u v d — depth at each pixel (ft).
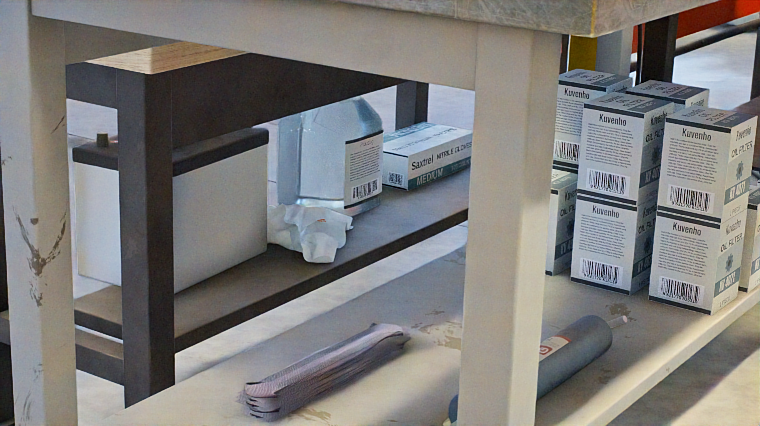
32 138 4.642
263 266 7.102
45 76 4.633
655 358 6.133
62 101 4.719
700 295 6.648
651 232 6.938
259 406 5.424
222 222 6.913
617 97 6.895
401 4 3.612
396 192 8.425
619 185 6.755
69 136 12.064
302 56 3.938
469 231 3.736
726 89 14.794
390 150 8.487
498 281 3.720
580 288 6.945
